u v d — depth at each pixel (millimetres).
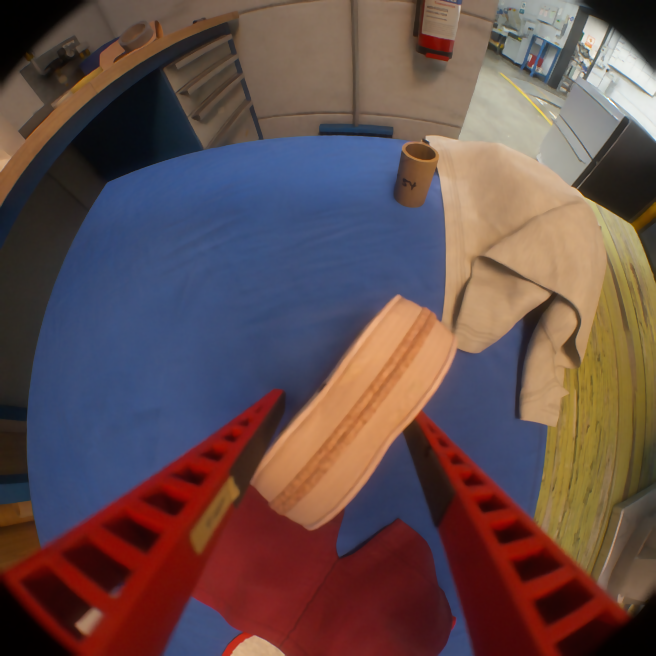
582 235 124
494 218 181
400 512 140
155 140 575
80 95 156
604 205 793
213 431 163
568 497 123
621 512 91
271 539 136
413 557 119
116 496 147
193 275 201
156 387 175
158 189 248
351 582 114
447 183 212
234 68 612
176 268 205
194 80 462
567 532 112
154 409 169
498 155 173
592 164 640
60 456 157
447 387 162
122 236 230
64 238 601
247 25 471
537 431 145
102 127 441
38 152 141
